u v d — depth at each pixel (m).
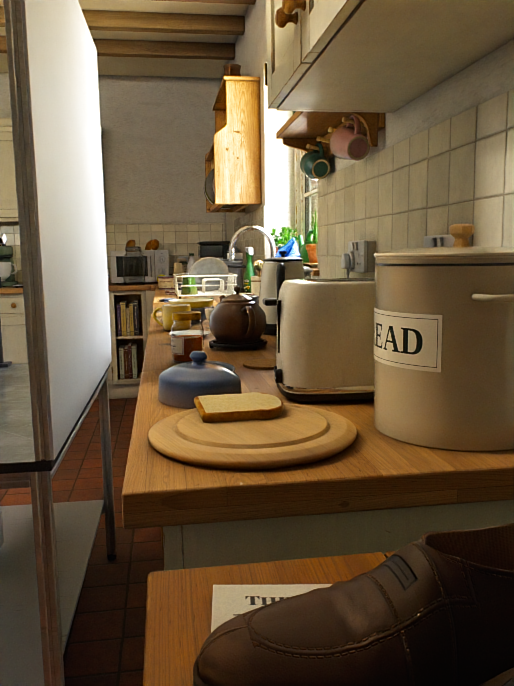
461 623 0.332
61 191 1.386
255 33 3.568
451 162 1.224
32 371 1.176
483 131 1.100
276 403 0.865
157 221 5.454
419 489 0.684
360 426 0.865
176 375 0.991
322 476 0.675
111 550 2.402
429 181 1.327
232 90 3.454
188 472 0.694
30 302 1.160
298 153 3.382
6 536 2.094
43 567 1.248
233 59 4.550
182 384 0.974
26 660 1.450
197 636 0.413
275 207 3.449
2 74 5.111
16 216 4.968
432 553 0.355
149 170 5.385
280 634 0.342
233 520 0.658
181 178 5.434
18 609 1.660
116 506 2.909
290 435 0.758
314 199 3.475
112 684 1.704
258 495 0.658
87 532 2.115
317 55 1.090
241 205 3.776
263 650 0.334
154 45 4.402
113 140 5.308
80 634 1.931
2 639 1.531
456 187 1.208
